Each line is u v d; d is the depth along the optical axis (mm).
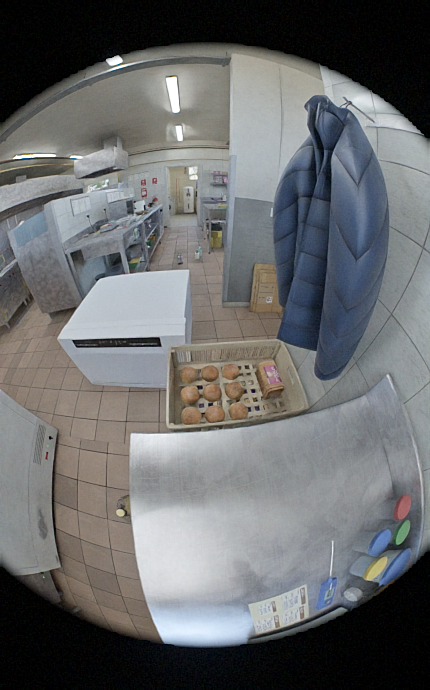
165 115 1169
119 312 1079
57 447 937
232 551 163
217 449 306
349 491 208
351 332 306
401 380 258
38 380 1318
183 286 1270
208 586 101
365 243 170
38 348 1604
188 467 281
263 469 275
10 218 1533
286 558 135
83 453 959
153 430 1147
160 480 261
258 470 275
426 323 178
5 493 249
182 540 180
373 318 357
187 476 269
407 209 131
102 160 1814
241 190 1104
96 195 1663
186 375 872
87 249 1427
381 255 181
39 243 1153
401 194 122
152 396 1324
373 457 244
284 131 609
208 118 1407
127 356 1069
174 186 6170
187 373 875
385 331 316
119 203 1830
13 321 2010
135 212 2222
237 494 245
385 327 315
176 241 3793
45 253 1268
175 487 253
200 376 926
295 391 762
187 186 6246
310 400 705
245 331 1799
